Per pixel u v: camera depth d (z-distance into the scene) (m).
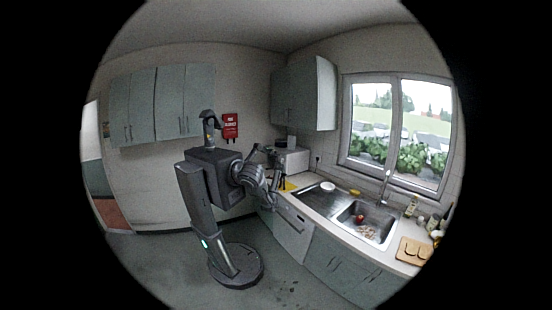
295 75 1.216
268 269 1.056
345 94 1.130
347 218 0.967
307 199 1.075
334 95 1.151
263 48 1.526
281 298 0.664
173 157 1.261
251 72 1.540
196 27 0.791
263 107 1.738
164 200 1.241
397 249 0.358
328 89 1.091
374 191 0.941
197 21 0.700
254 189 0.643
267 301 0.626
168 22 0.533
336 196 1.076
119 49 0.393
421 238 0.301
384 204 0.767
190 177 0.516
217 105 1.428
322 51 1.209
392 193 0.777
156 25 0.479
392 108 0.751
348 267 0.555
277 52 1.646
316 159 1.526
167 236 1.212
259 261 0.980
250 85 1.577
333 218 0.802
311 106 1.115
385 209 0.754
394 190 0.763
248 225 1.794
